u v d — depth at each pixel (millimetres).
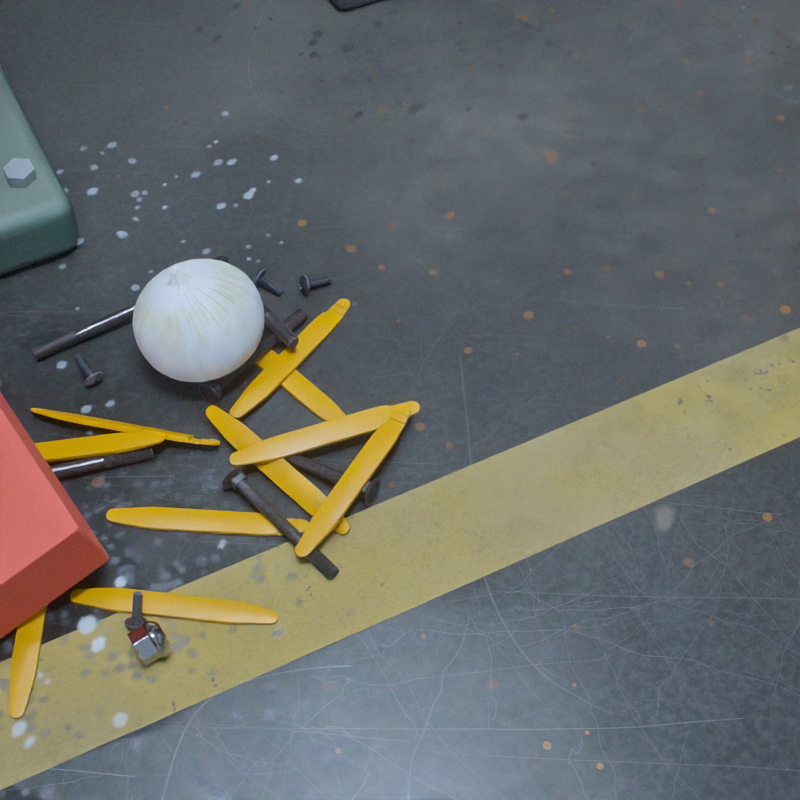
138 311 969
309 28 1211
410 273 1062
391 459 970
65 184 1109
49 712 867
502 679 882
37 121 1147
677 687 879
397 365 1015
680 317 1040
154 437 961
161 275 976
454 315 1040
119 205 1097
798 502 954
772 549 934
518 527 941
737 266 1068
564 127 1147
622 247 1077
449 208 1098
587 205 1101
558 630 900
